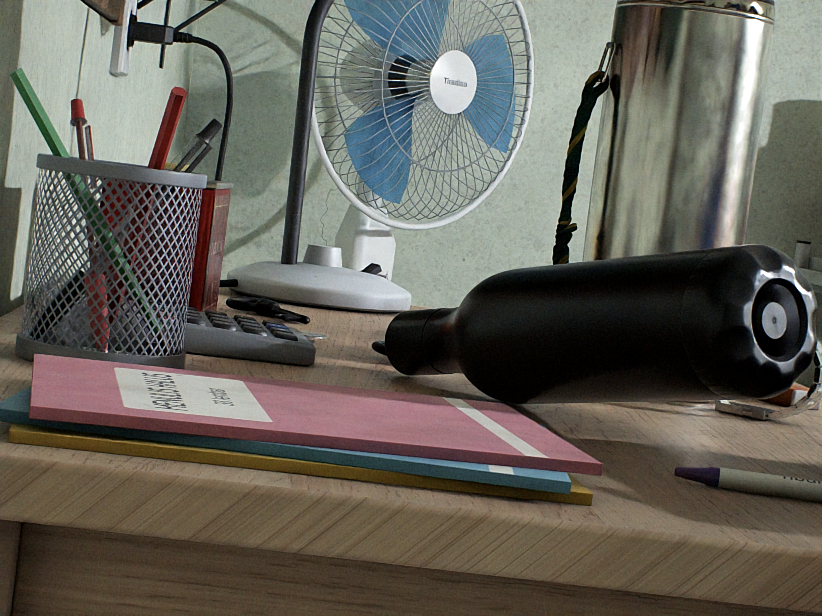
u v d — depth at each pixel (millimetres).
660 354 882
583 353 921
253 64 3125
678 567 672
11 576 687
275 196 3143
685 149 1115
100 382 771
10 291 1306
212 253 1225
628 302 897
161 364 928
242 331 1062
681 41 1112
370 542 664
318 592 705
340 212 3152
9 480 655
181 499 659
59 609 699
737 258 864
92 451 687
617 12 1149
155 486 658
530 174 3167
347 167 3147
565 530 668
